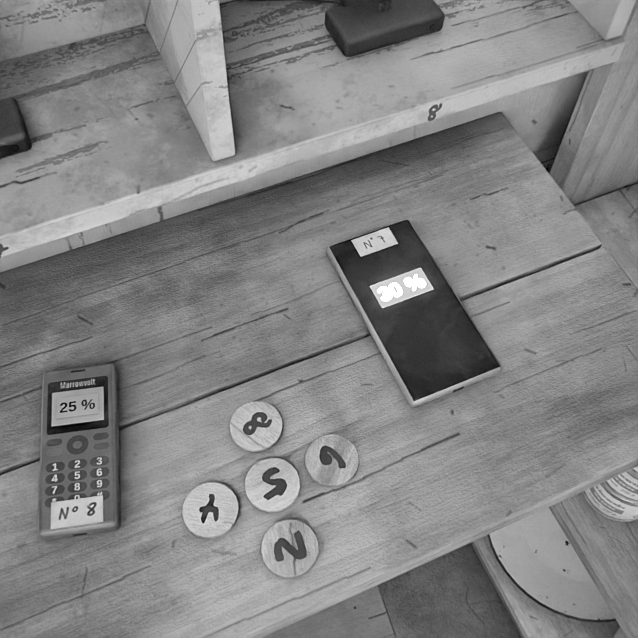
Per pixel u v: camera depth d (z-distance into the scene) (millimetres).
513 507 484
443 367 522
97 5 421
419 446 504
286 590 457
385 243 575
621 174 730
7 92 410
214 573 461
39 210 370
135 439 504
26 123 399
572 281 571
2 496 484
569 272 576
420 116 415
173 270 572
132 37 434
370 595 1050
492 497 487
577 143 663
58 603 451
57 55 426
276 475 488
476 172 624
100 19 428
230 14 445
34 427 507
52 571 461
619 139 678
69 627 445
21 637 442
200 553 467
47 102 407
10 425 508
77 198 374
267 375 529
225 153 385
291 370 531
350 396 522
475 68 424
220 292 563
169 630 445
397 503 484
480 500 486
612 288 569
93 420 496
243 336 544
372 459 499
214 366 532
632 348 543
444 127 648
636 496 862
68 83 414
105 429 492
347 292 564
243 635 444
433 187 616
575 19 446
